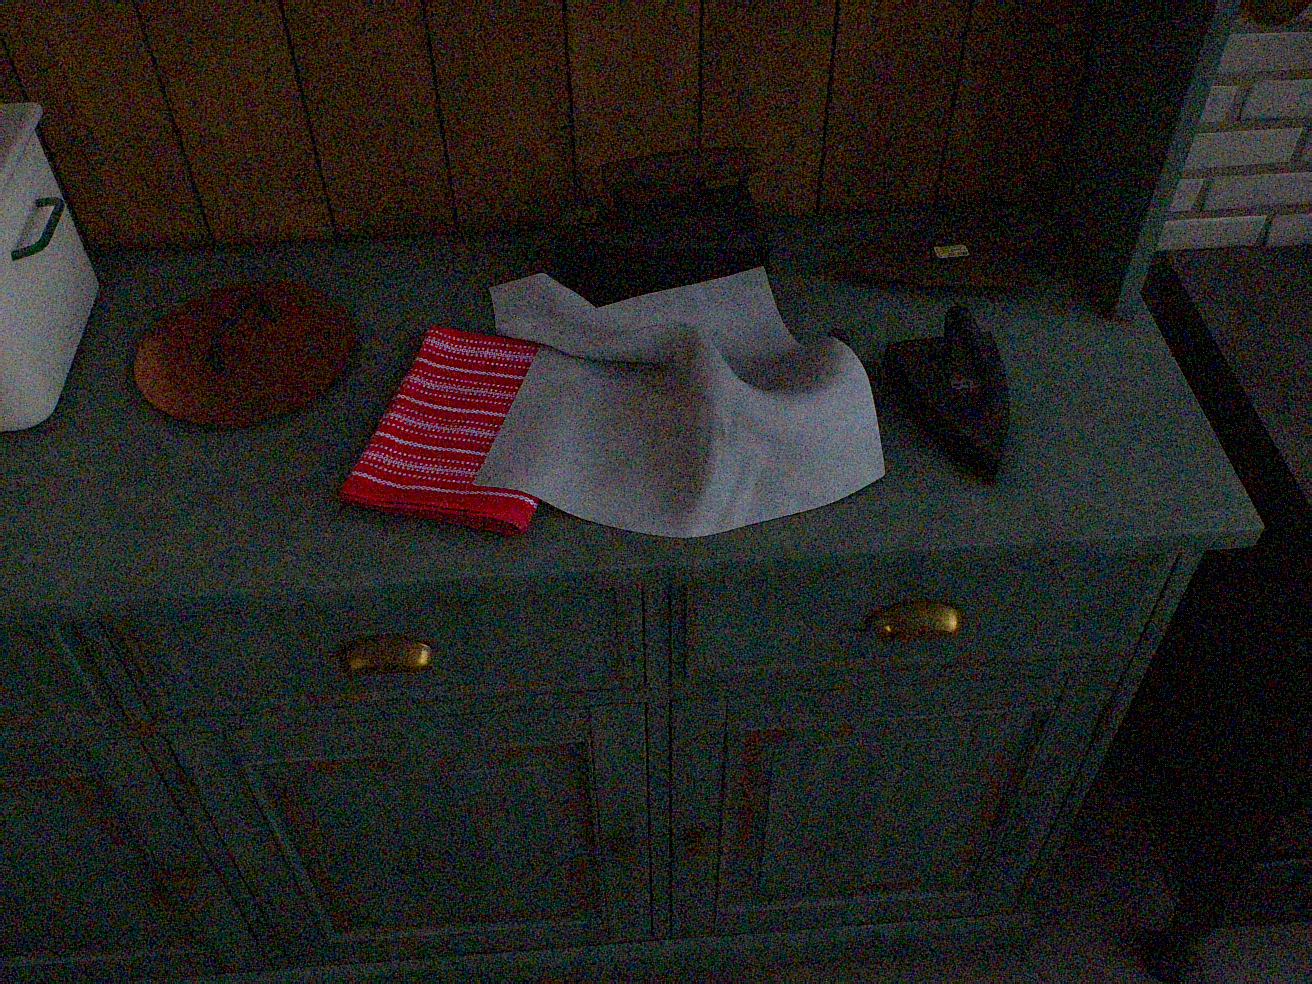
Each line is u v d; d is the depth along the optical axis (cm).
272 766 126.3
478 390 115.1
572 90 122.2
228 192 127.7
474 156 126.7
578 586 103.4
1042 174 133.4
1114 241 120.4
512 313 123.8
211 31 115.2
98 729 118.0
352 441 112.3
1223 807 141.2
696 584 108.4
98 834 133.0
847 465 105.4
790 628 114.2
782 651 116.8
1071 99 127.0
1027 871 155.4
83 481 109.2
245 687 114.7
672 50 119.9
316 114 122.0
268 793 129.6
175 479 109.3
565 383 114.9
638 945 162.2
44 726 116.9
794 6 117.5
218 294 124.3
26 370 110.2
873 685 122.2
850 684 121.8
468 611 108.9
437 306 125.2
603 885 149.6
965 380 112.1
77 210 127.9
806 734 129.1
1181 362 144.9
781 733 128.7
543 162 127.8
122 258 131.1
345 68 118.8
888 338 121.3
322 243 132.6
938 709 126.2
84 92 118.6
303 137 123.8
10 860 135.0
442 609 108.4
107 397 116.6
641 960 163.2
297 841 138.0
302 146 124.5
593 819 137.3
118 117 120.7
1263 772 132.0
